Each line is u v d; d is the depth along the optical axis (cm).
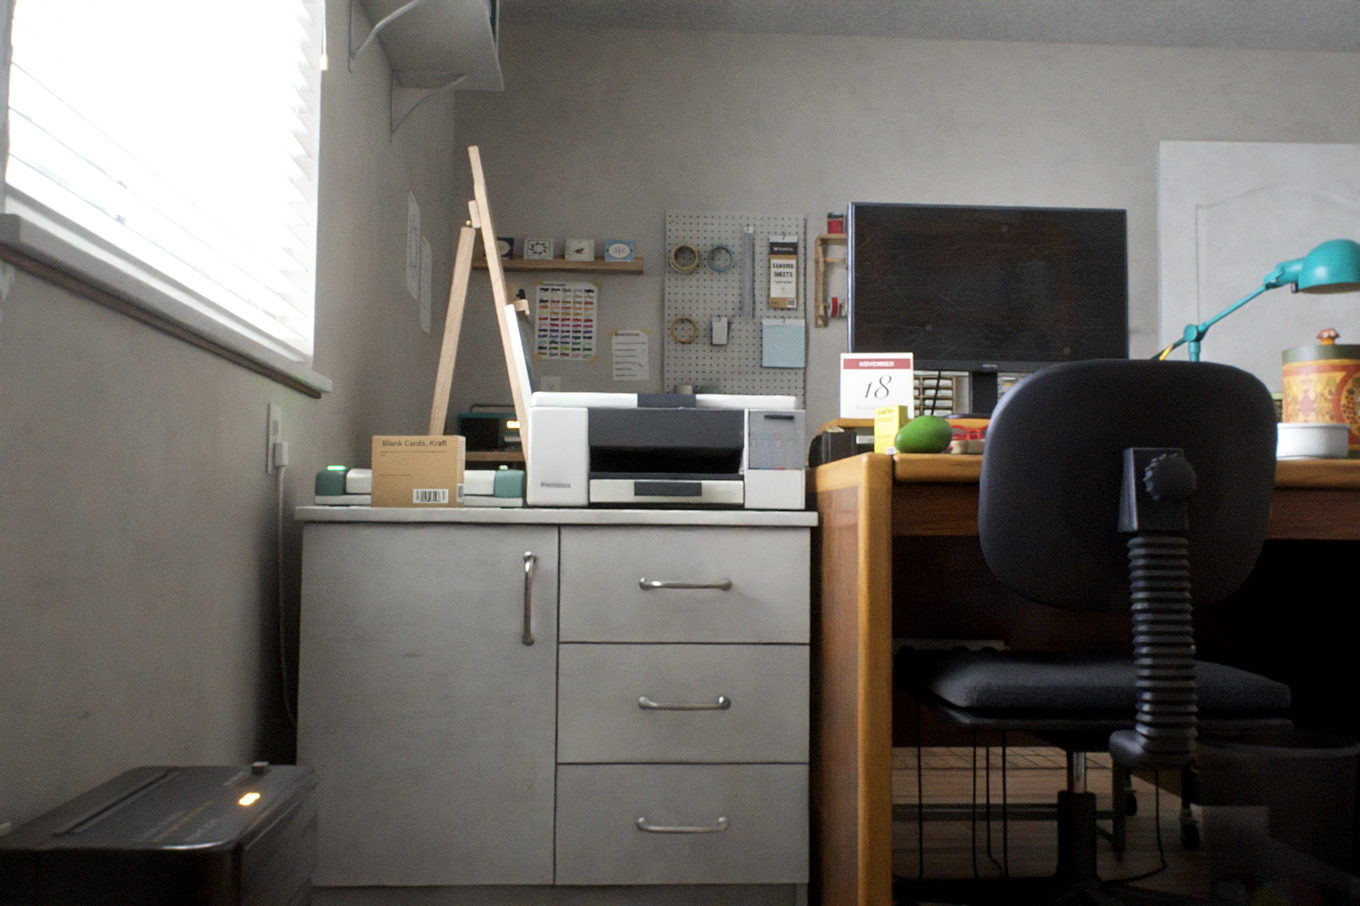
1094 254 240.2
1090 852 179.8
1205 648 243.6
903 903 195.2
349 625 197.9
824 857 197.8
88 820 106.9
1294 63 470.1
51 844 98.5
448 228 437.4
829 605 196.5
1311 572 228.7
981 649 237.0
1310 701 228.5
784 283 448.7
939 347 237.3
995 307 238.4
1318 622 226.3
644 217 451.4
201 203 186.4
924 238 238.4
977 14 439.6
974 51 462.7
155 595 154.5
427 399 391.1
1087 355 238.9
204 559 173.4
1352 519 178.8
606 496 205.0
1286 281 223.0
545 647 199.5
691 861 198.9
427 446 204.6
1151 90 466.0
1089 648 242.2
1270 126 468.0
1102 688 163.8
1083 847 179.6
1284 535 178.0
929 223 238.6
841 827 184.3
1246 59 469.0
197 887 97.5
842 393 230.7
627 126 453.0
